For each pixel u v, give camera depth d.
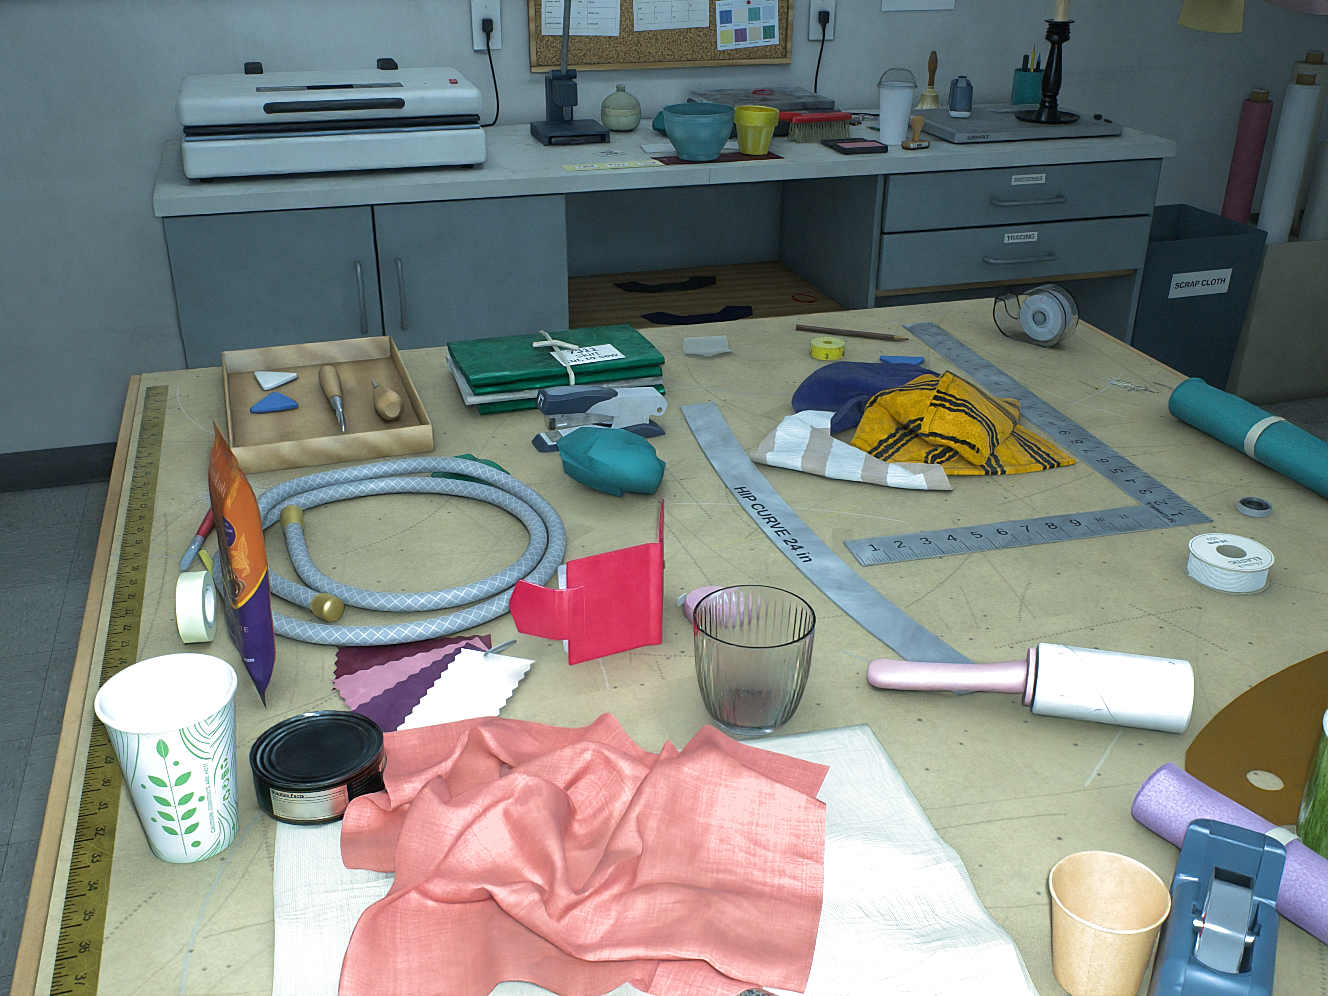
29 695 2.506
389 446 1.331
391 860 0.778
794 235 3.508
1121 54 3.712
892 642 1.018
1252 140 3.769
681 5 3.282
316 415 1.427
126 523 1.196
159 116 3.054
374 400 1.422
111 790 0.851
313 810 0.810
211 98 2.593
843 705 0.945
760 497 1.252
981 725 0.924
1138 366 1.597
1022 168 3.061
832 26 3.421
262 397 1.474
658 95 3.376
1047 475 1.307
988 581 1.111
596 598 0.974
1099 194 3.153
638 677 0.975
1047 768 0.880
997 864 0.795
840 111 3.201
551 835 0.760
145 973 0.712
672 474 1.302
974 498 1.258
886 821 0.828
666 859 0.786
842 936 0.734
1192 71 3.803
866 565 1.134
